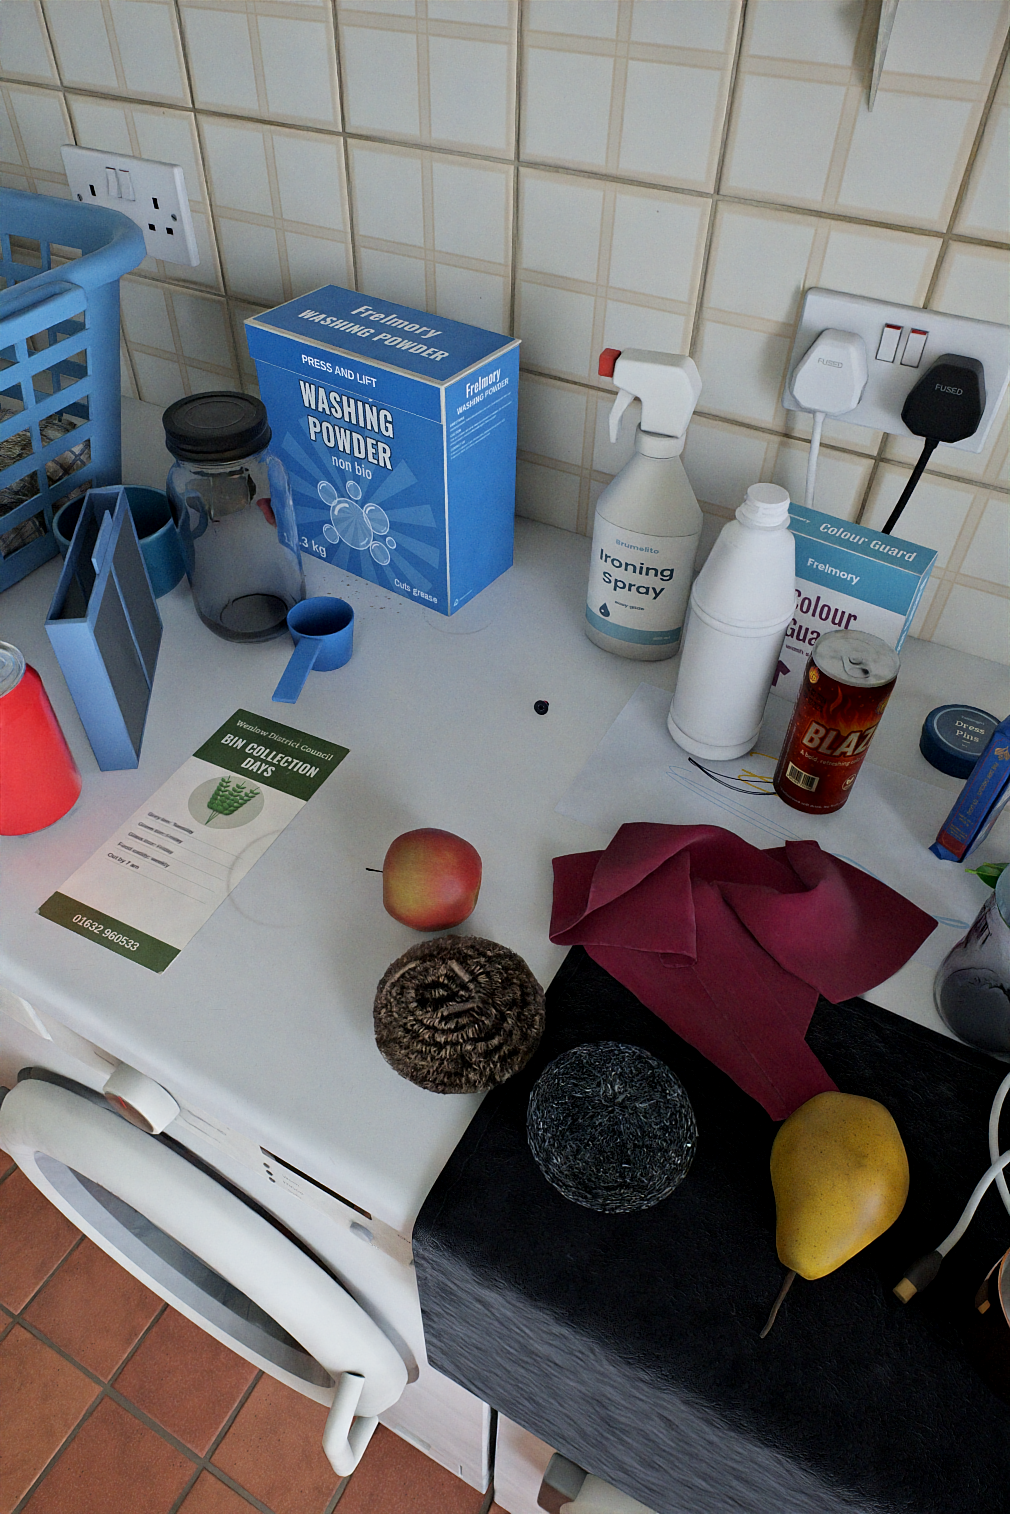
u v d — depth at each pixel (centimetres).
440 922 56.7
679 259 71.4
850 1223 43.0
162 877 62.4
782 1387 42.6
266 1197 71.6
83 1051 69.8
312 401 76.5
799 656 72.1
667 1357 43.5
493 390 73.2
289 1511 111.7
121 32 82.2
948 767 69.2
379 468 76.5
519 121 70.9
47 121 91.9
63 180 95.4
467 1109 51.9
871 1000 56.8
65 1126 77.2
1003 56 55.6
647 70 64.8
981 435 67.8
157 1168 73.6
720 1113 51.4
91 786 68.0
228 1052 54.0
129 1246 101.8
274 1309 73.4
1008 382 65.1
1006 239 60.8
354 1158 50.0
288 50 76.1
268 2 74.5
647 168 68.6
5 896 61.3
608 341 78.0
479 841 64.9
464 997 53.4
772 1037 54.2
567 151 70.5
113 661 65.5
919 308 65.5
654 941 57.6
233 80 79.9
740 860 62.7
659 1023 55.1
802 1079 52.5
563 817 66.5
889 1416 41.9
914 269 64.4
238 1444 116.2
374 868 63.2
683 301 73.1
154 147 87.8
